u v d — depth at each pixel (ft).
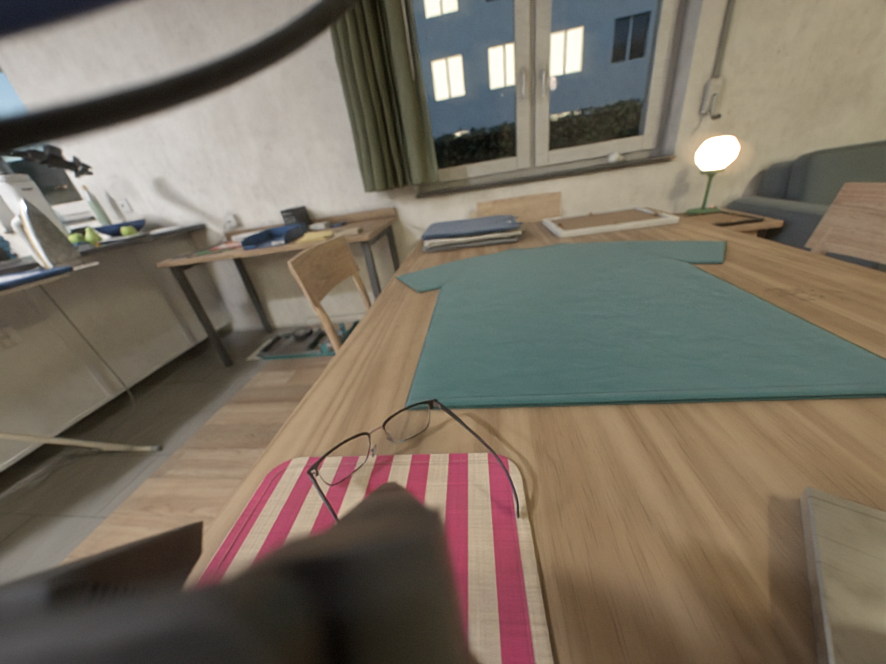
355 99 5.540
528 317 1.799
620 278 2.096
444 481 0.948
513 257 2.890
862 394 0.994
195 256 5.931
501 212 5.263
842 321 1.362
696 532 0.742
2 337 4.713
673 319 1.551
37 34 6.179
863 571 0.600
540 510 0.841
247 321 8.951
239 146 6.718
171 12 5.751
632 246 2.655
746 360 1.214
